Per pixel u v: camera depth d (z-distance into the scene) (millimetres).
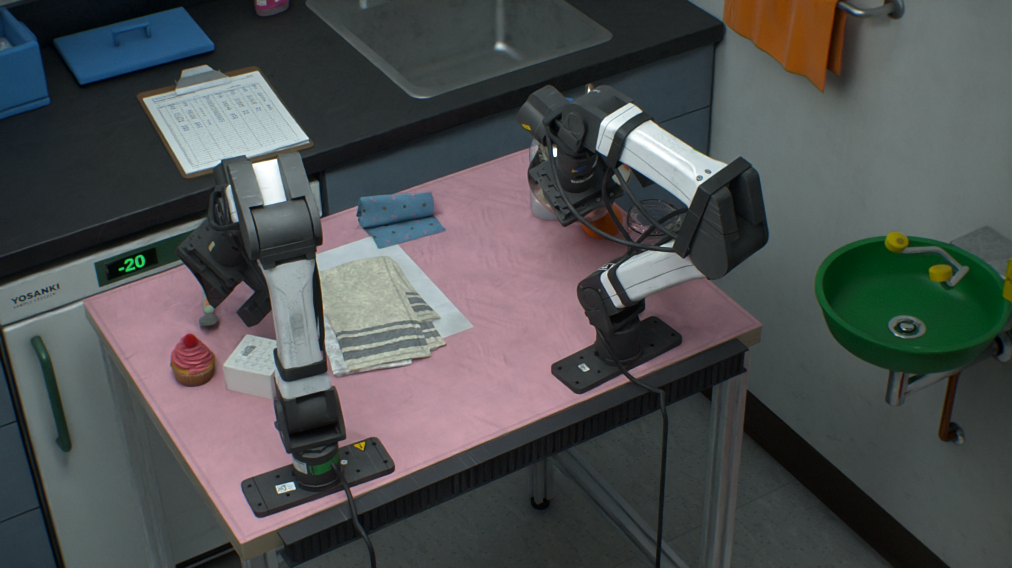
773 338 3255
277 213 1933
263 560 2117
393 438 2207
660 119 3101
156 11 3095
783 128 2989
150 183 2617
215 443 2207
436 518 3261
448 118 2790
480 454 2181
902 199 2755
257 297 2305
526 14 3208
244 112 2782
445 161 2870
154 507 2719
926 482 2960
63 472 2768
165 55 2923
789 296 3155
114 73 2890
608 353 2299
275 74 2902
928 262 2562
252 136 2715
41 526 2809
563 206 2249
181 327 2420
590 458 3394
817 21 2663
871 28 2678
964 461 2841
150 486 2689
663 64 3030
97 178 2634
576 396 2269
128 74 2918
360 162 2770
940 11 2519
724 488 2576
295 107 2804
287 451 2075
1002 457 2745
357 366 2315
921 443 2935
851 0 2699
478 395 2276
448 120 2792
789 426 3310
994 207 2560
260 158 2664
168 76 2907
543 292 2469
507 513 3268
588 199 2277
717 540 2643
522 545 3194
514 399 2267
